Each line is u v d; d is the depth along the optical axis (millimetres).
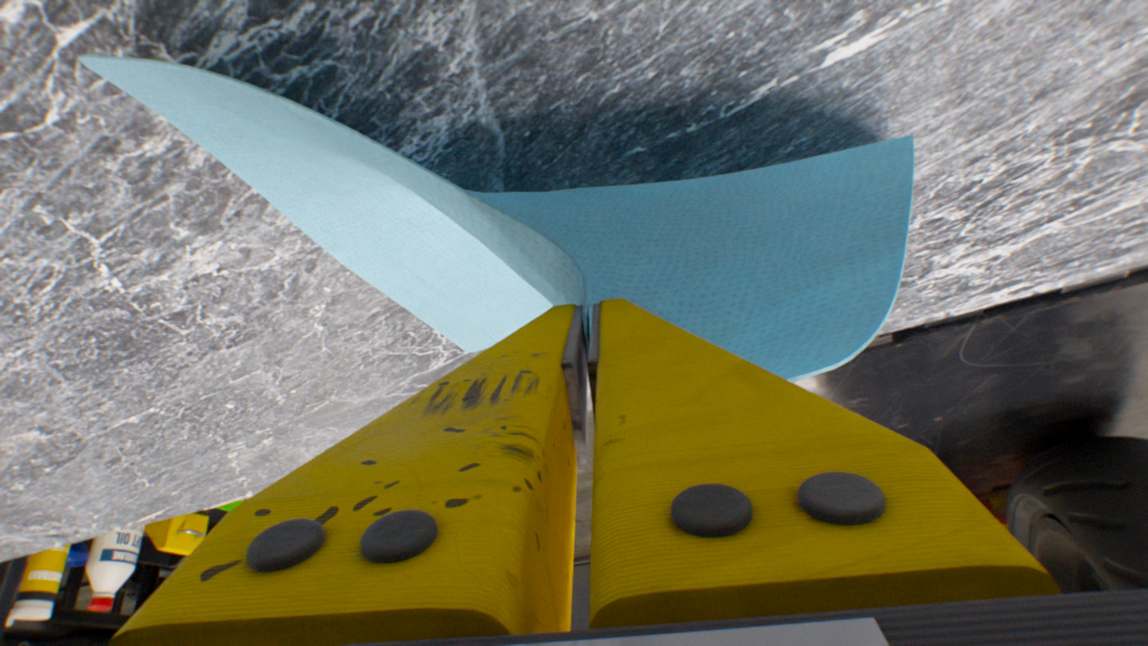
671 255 138
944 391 660
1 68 142
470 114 164
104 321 228
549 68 154
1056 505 705
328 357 261
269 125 136
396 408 63
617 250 145
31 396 270
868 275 101
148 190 177
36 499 375
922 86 167
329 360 263
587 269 141
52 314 222
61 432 301
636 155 180
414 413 60
